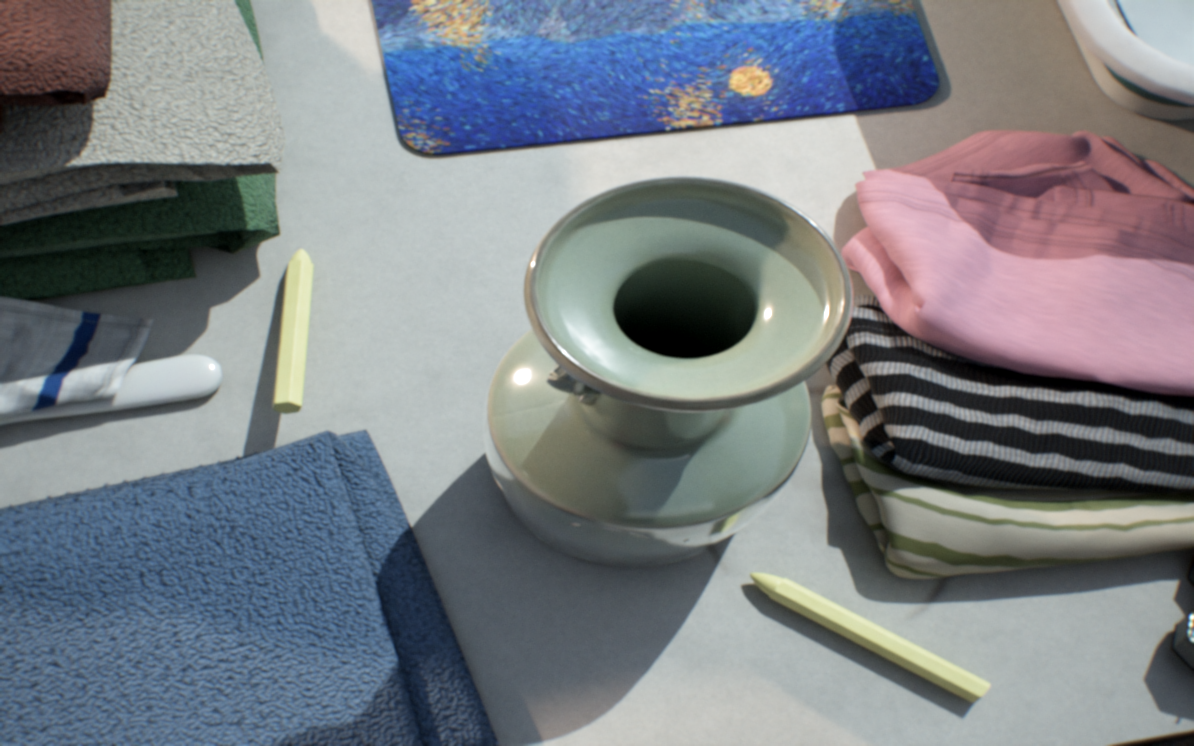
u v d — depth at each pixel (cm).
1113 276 85.5
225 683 77.8
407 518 82.2
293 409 81.9
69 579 79.4
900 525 81.1
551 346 57.5
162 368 84.9
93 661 78.0
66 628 78.6
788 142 92.8
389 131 92.1
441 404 85.8
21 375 83.7
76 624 78.7
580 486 71.2
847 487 84.9
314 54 93.8
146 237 83.9
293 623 78.9
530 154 91.9
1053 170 89.3
